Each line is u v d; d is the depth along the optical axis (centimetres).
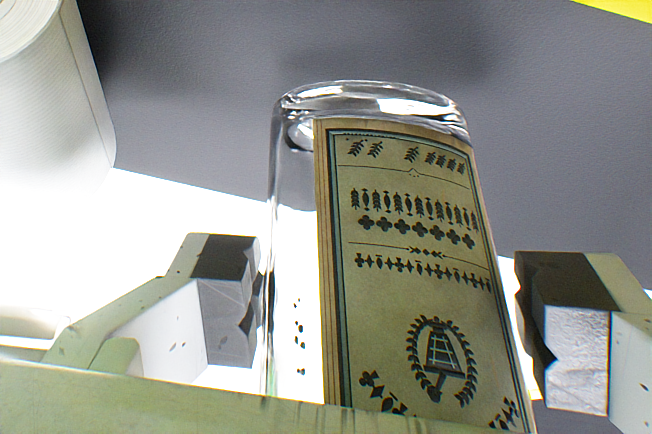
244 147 15.4
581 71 11.2
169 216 20.1
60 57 9.5
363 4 10.5
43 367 7.0
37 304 34.1
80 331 8.5
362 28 11.1
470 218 10.4
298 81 12.7
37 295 32.3
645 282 19.2
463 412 8.3
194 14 11.4
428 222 10.1
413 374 8.6
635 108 11.9
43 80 9.3
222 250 10.5
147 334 9.0
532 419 8.7
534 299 8.6
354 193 10.5
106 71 13.4
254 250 10.6
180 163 16.7
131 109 14.6
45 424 6.0
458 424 5.6
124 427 5.9
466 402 8.4
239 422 5.8
